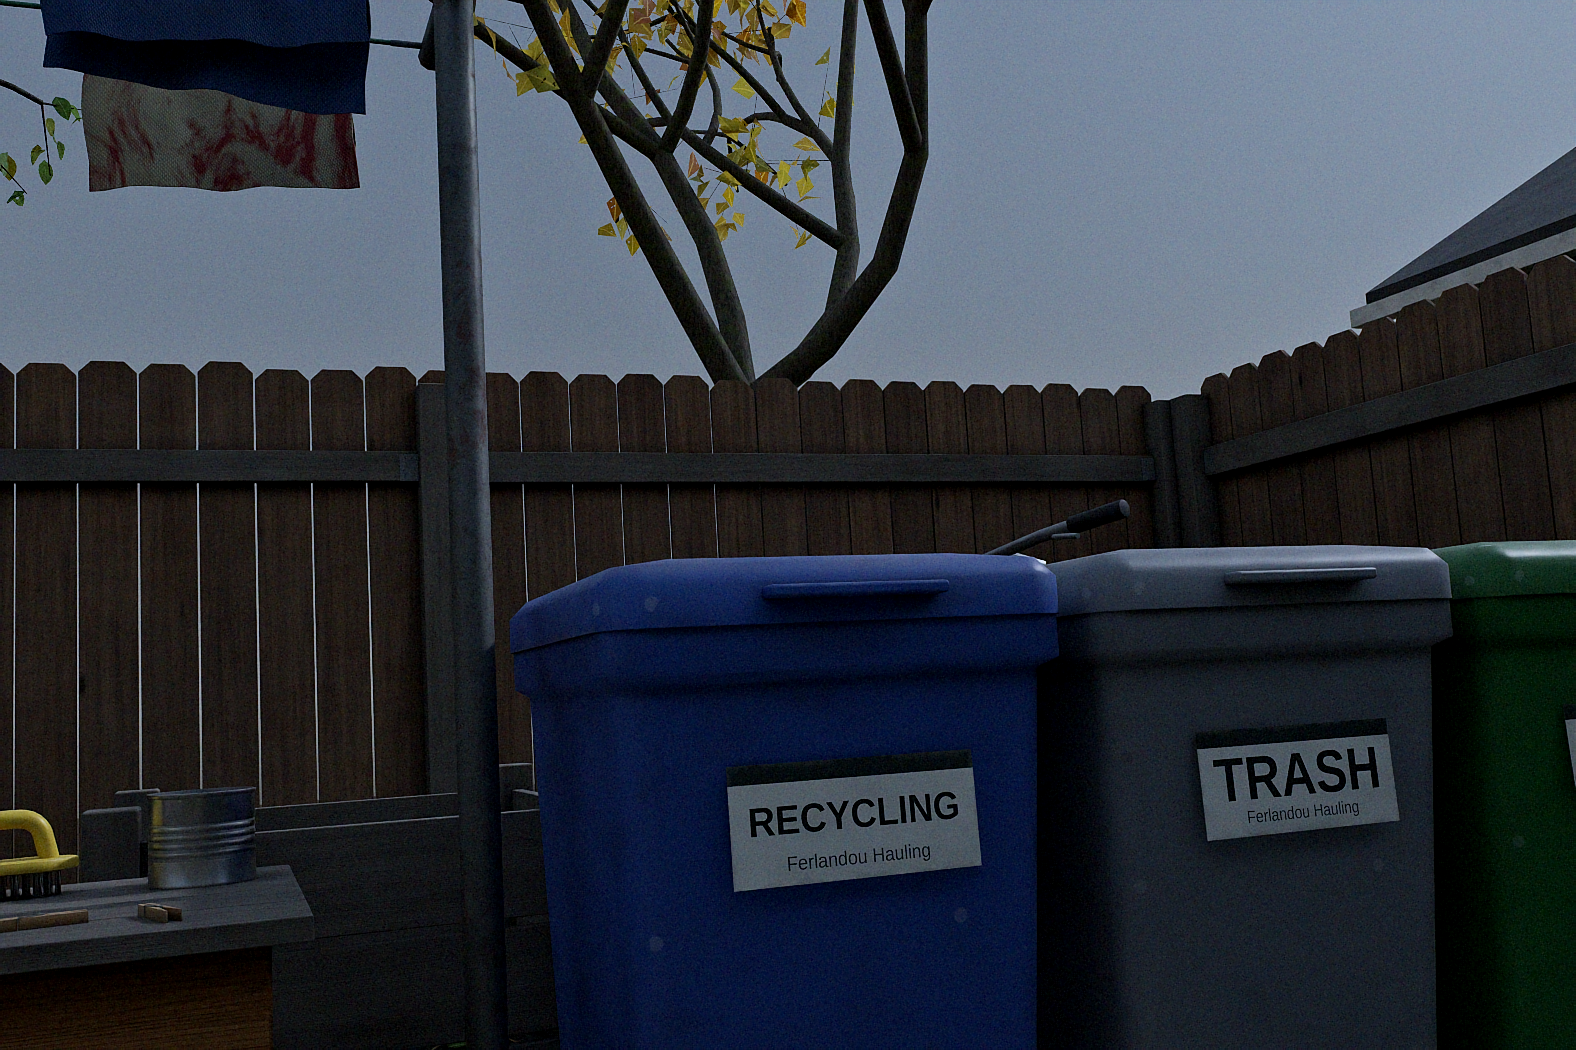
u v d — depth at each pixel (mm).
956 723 1410
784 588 1308
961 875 1403
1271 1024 1522
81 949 1091
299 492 3940
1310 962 1544
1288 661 1555
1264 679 1542
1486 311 3762
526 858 1944
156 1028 1129
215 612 3827
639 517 4271
